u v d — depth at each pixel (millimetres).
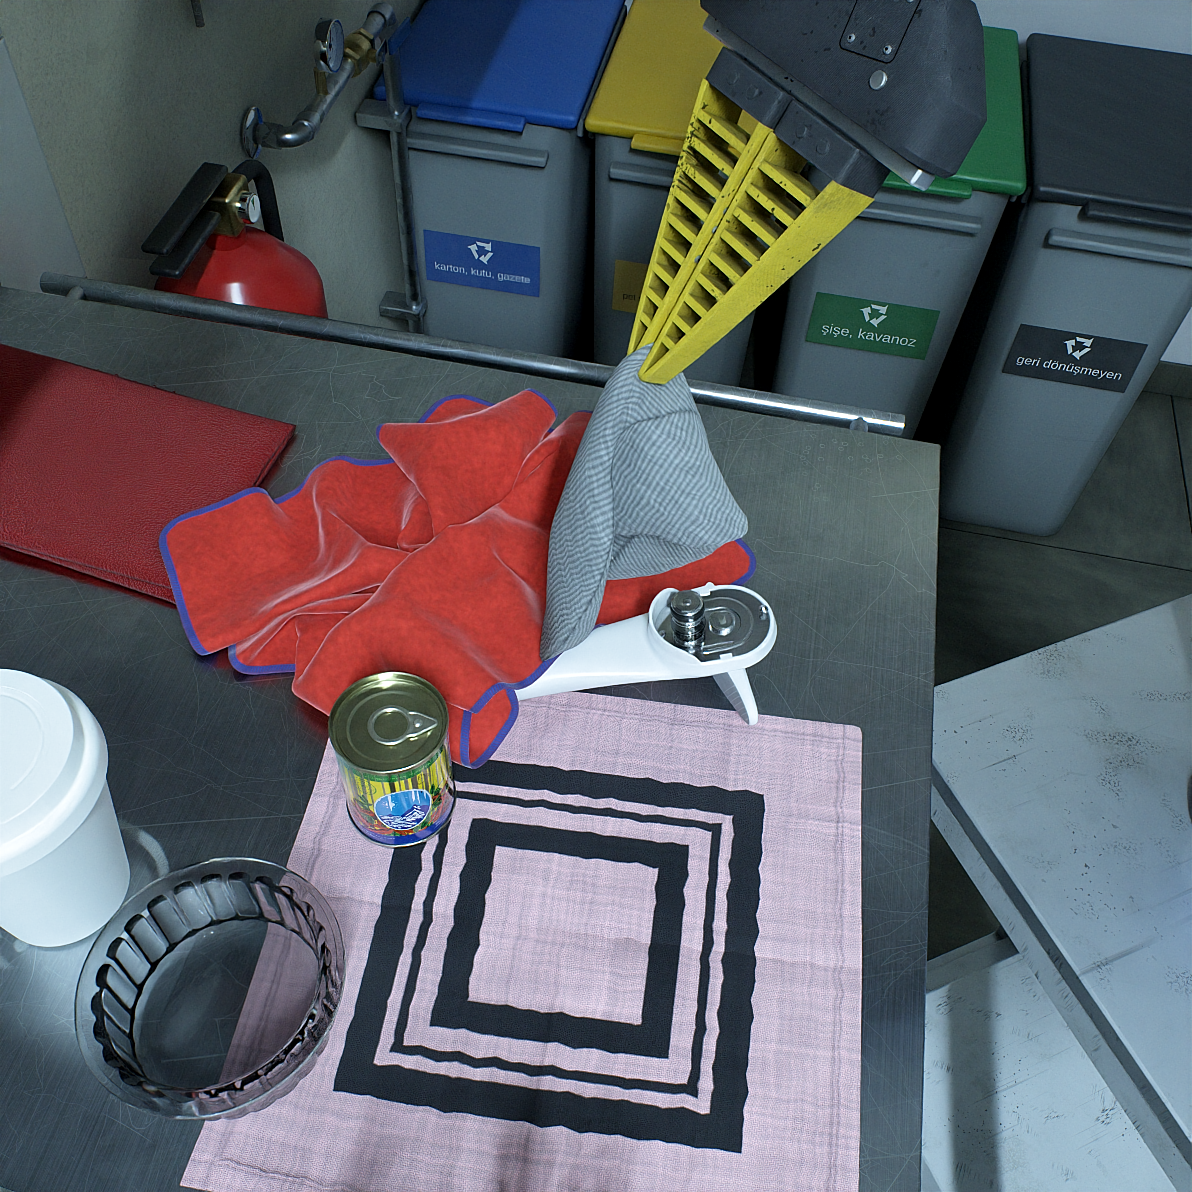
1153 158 1498
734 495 746
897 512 743
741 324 1723
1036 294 1581
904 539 729
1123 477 2029
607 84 1552
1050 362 1657
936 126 361
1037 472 1825
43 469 720
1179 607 783
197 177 967
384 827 569
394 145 1543
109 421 748
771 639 618
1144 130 1539
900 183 1458
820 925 570
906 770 627
